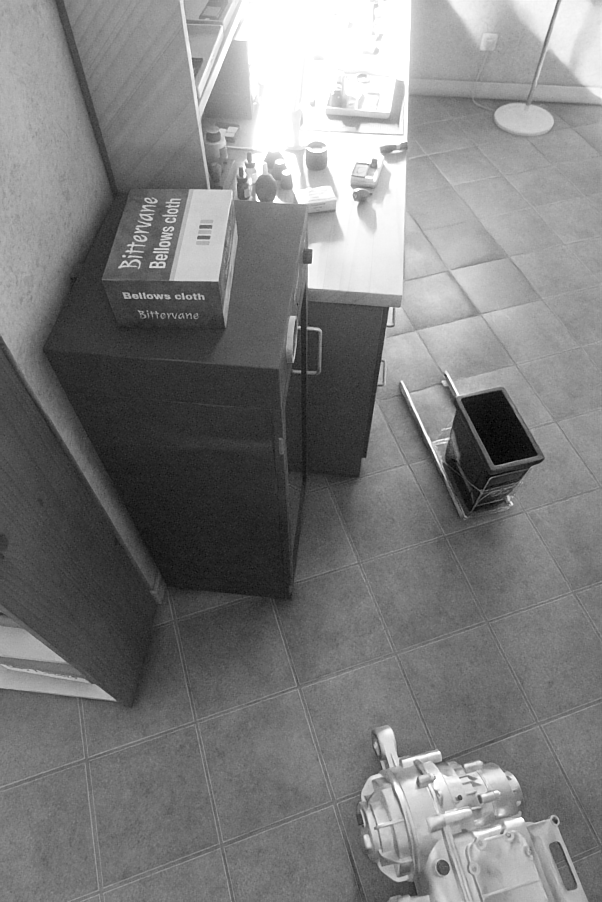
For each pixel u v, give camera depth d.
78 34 0.997
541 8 3.212
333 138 1.761
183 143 1.136
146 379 0.997
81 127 1.090
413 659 1.762
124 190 1.234
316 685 1.722
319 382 1.704
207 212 1.000
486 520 2.018
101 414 1.097
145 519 1.453
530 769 1.601
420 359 2.427
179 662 1.759
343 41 2.118
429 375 2.379
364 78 1.949
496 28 3.311
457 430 1.940
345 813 1.545
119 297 0.935
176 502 1.359
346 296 1.404
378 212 1.560
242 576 1.697
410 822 1.318
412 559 1.939
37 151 0.953
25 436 0.994
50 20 0.956
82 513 1.245
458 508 2.019
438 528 2.001
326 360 1.624
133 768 1.604
